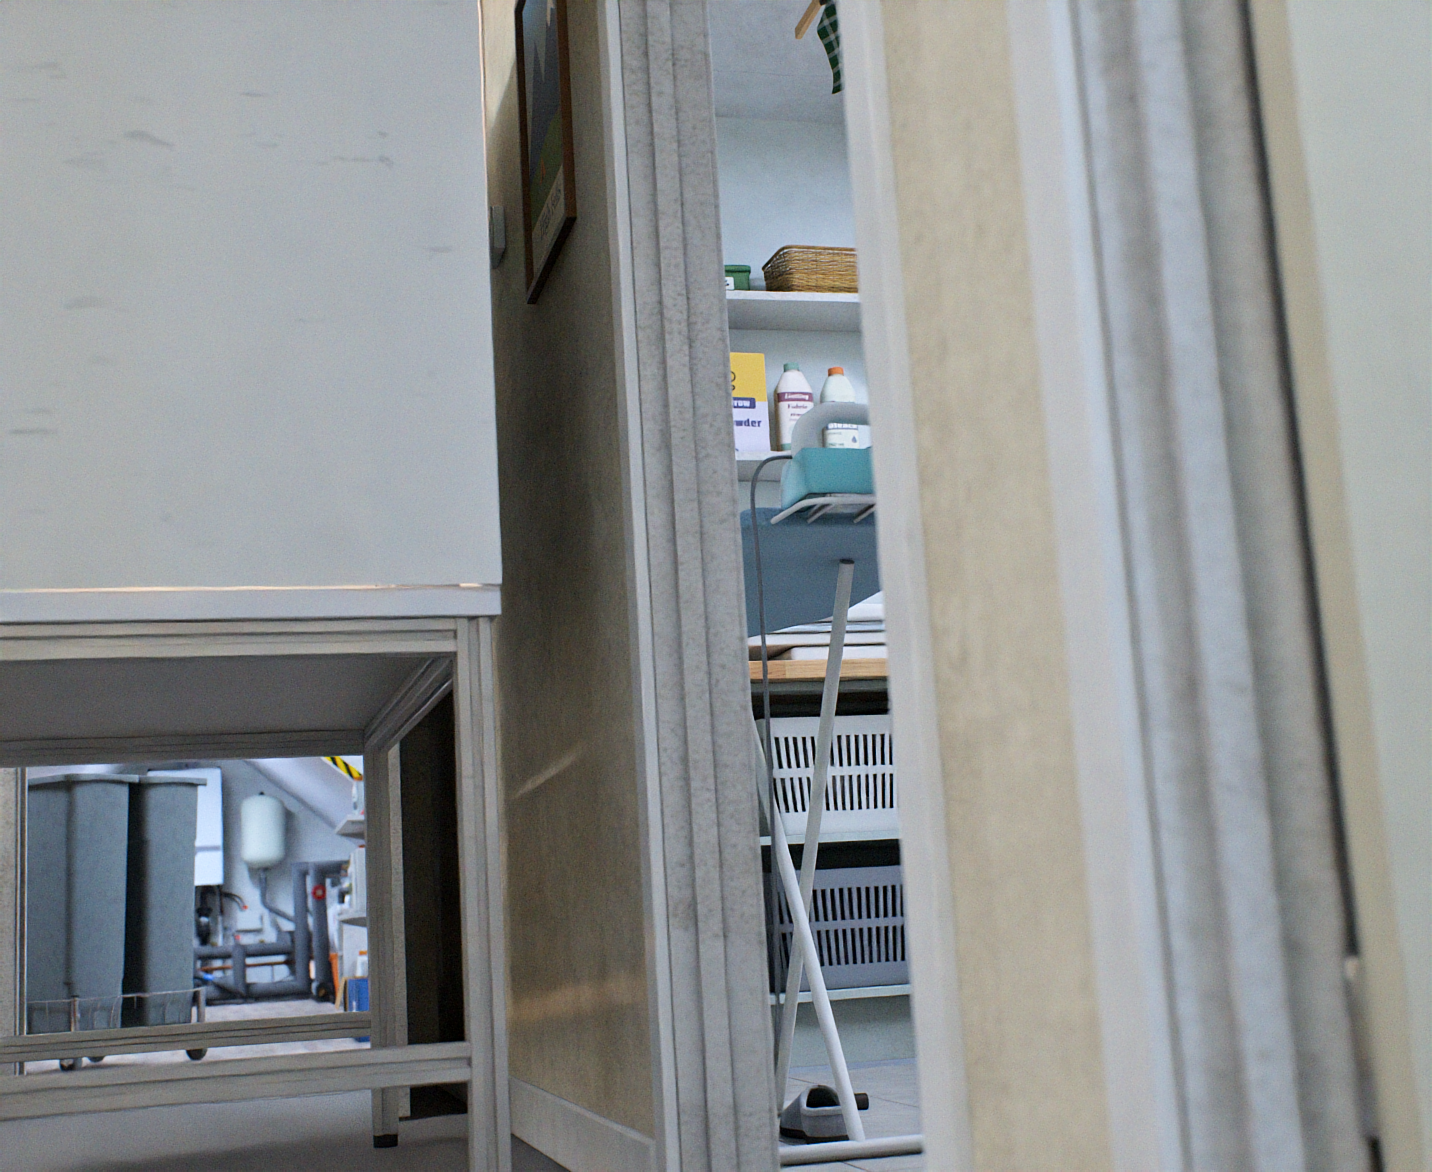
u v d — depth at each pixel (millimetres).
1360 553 1005
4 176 2100
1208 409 1036
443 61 2260
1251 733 1006
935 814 1283
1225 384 1056
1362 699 997
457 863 4002
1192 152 1065
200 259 2139
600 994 2485
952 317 1263
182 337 2117
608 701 2409
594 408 2475
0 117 2111
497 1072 2074
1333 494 1021
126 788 5854
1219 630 1013
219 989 11636
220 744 3196
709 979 2089
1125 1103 1001
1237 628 1016
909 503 1321
